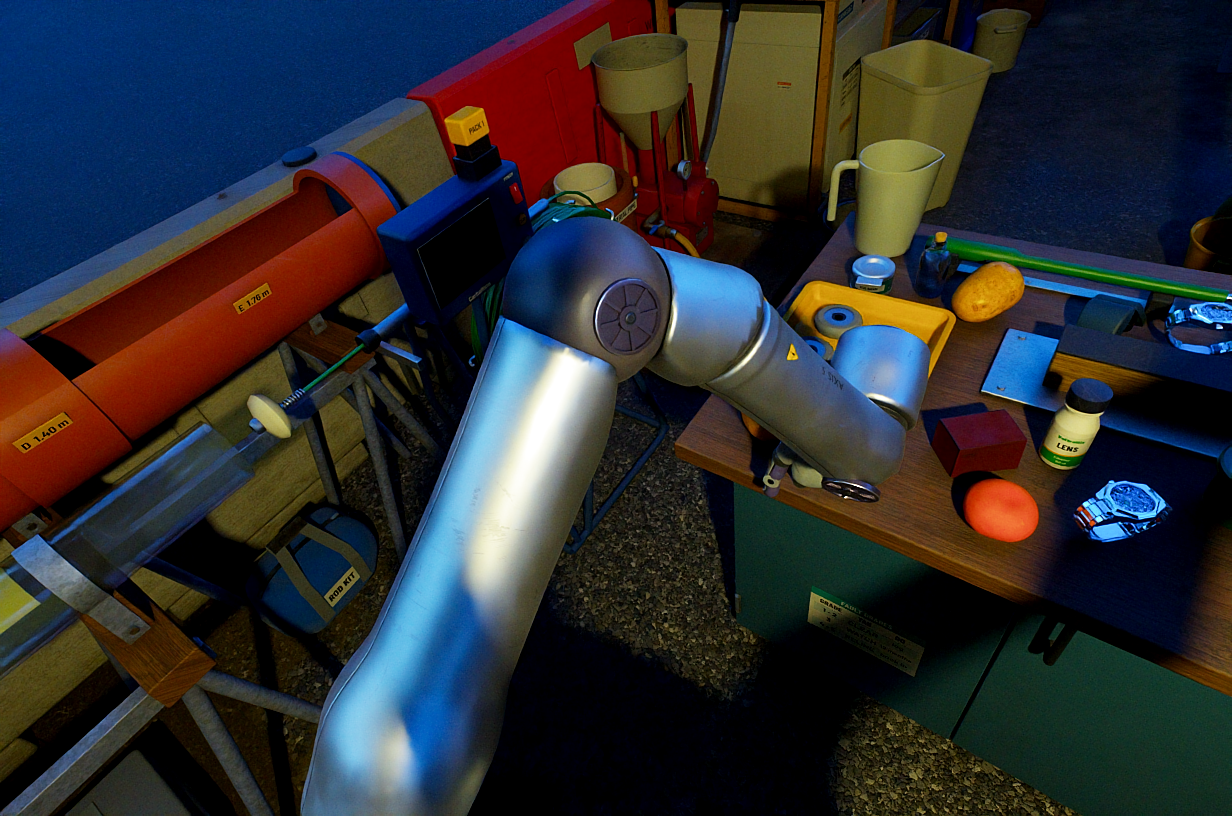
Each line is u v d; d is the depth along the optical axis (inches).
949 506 30.42
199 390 48.00
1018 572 27.82
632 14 103.00
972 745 47.41
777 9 89.13
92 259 60.54
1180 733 35.14
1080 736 39.91
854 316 39.14
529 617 14.84
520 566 14.05
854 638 47.63
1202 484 29.57
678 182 94.98
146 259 60.01
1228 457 27.43
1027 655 38.11
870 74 94.78
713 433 35.50
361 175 53.91
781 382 16.97
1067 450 30.06
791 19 87.89
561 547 15.03
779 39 90.32
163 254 60.76
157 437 64.07
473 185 39.39
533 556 14.16
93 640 61.58
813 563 44.77
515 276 14.00
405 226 36.95
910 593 40.72
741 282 15.85
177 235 61.78
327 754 14.10
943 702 46.14
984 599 34.95
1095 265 40.71
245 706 61.04
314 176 53.86
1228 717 32.70
